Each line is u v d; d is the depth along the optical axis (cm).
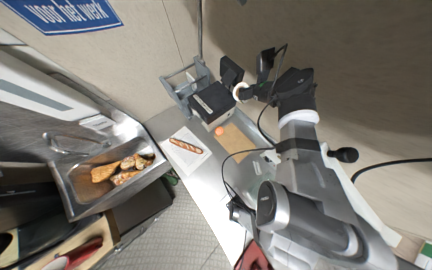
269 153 51.7
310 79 18.9
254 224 19.4
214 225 46.2
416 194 34.0
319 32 26.3
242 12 35.2
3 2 32.4
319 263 111.0
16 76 31.8
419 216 37.4
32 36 35.4
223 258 108.8
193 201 126.0
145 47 45.2
